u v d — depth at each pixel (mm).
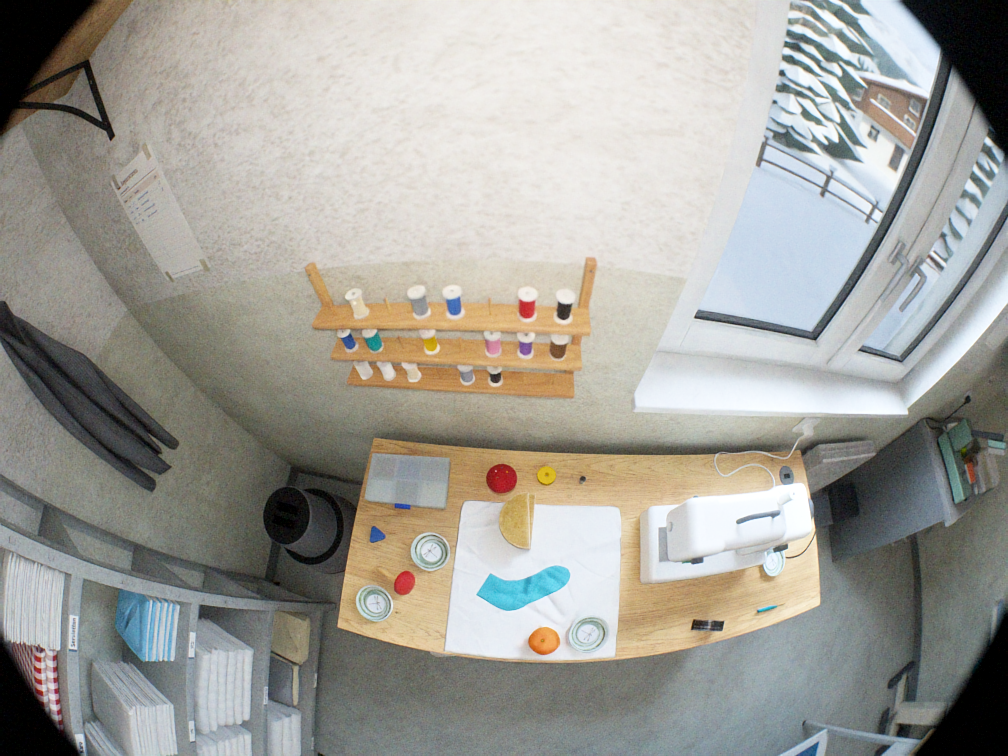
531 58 217
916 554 765
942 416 570
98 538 374
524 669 1073
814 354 639
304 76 216
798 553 616
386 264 472
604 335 560
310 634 1026
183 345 692
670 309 488
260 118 249
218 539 953
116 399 479
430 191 368
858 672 538
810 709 553
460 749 819
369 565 714
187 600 453
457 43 205
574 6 158
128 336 569
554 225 398
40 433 229
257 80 201
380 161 330
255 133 266
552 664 1080
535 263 453
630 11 150
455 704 971
